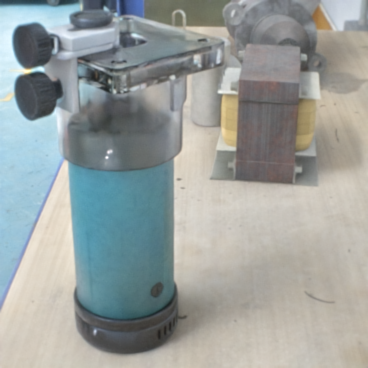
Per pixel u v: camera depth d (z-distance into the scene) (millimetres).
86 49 400
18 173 3973
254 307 536
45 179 3908
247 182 720
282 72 697
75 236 469
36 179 3908
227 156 770
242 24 970
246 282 565
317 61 1082
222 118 731
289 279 569
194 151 785
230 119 722
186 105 910
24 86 399
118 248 452
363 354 487
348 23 1534
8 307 533
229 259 595
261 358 484
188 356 486
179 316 526
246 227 641
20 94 405
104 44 409
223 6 2302
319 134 830
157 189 446
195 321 521
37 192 3773
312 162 759
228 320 522
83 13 419
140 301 472
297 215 661
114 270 459
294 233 632
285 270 580
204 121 844
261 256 599
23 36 386
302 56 769
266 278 570
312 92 709
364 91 964
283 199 688
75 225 464
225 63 821
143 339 482
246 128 697
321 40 1187
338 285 561
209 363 480
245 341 501
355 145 803
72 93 404
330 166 754
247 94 683
